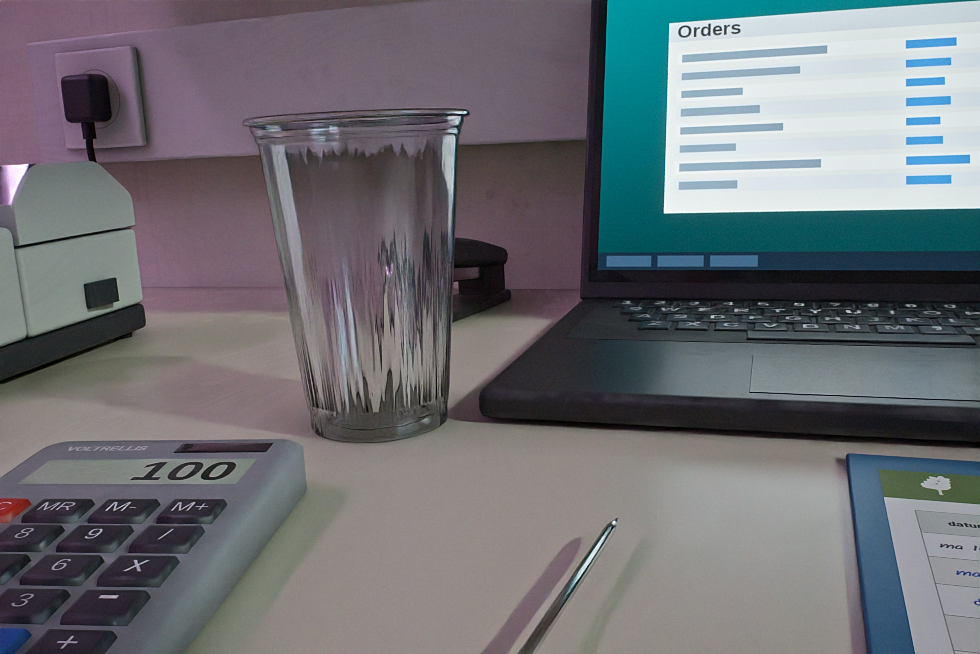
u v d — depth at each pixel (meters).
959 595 0.221
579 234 0.720
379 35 0.682
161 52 0.742
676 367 0.404
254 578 0.256
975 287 0.517
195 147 0.752
